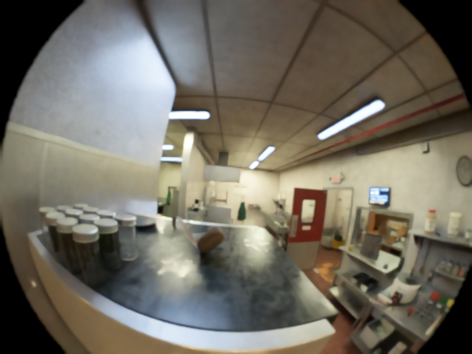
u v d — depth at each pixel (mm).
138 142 786
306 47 628
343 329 1080
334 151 2783
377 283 1232
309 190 3159
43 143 141
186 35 581
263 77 1050
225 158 4064
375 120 1206
